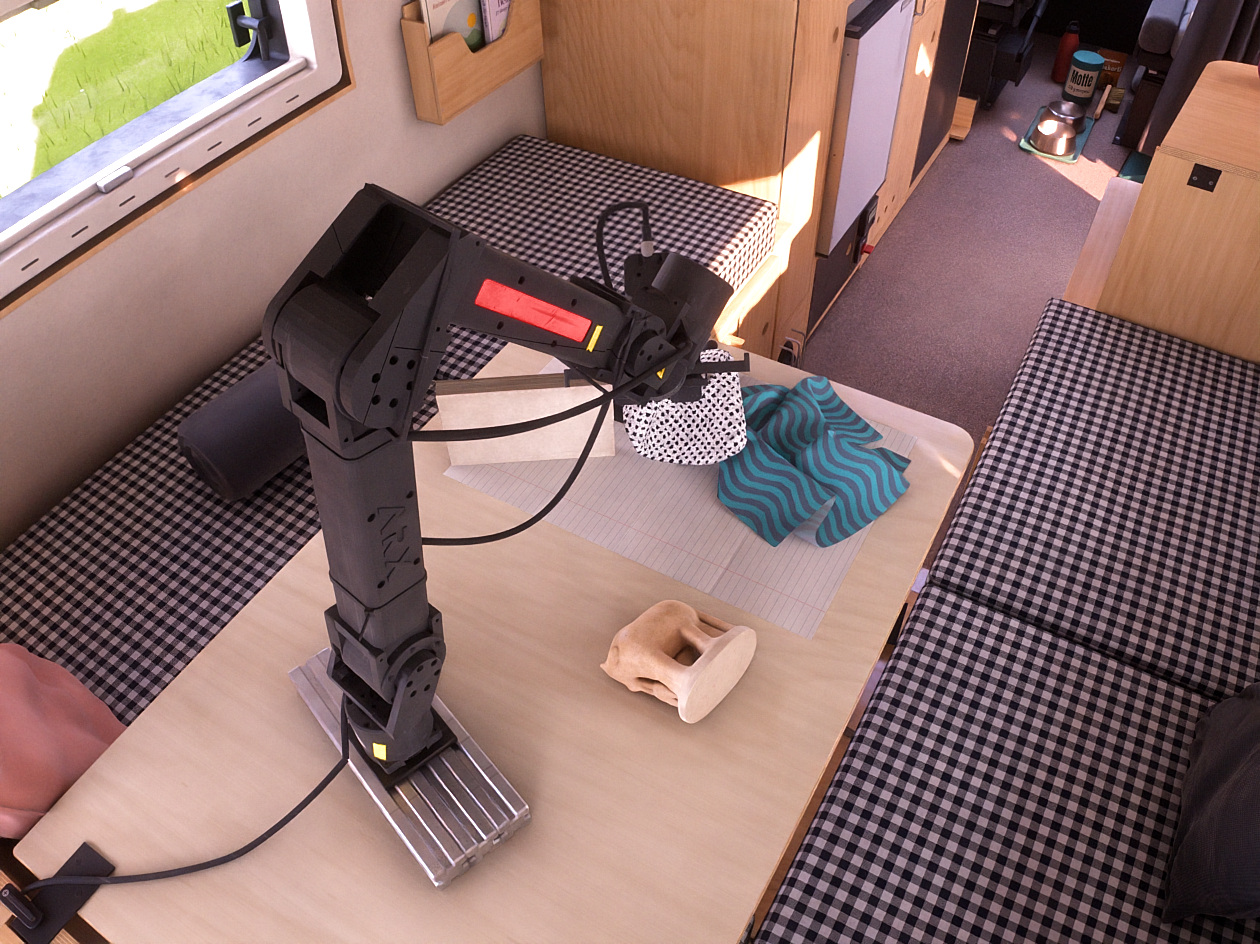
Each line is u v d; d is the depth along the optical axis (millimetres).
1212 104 1424
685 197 1806
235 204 1434
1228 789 881
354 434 531
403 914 702
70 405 1301
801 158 1968
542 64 1992
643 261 852
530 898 710
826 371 2512
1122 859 941
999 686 1087
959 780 1011
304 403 537
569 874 722
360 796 768
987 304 2697
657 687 810
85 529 1279
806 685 830
